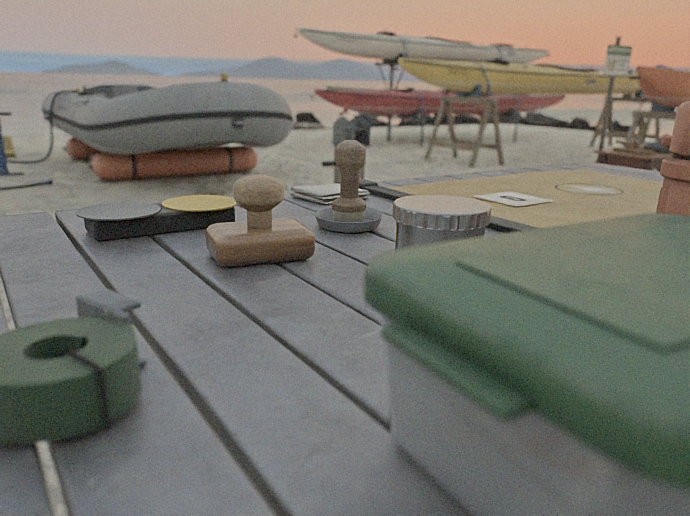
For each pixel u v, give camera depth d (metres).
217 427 0.248
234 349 0.308
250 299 0.377
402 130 10.536
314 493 0.202
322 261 0.461
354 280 0.419
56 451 0.223
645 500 0.203
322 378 0.282
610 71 3.637
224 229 0.446
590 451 0.229
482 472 0.215
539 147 8.194
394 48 7.906
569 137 9.844
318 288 0.410
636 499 0.203
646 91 5.080
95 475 0.209
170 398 0.260
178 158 5.000
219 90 3.963
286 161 6.250
